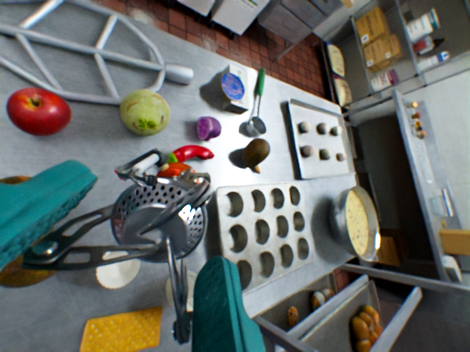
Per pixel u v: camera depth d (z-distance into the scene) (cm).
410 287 222.7
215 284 7.8
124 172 7.4
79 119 36.4
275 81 76.4
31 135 32.1
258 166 58.8
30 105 28.4
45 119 29.1
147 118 36.6
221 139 55.1
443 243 183.8
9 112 27.6
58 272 30.8
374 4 257.0
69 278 31.4
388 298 205.6
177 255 7.8
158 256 7.5
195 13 172.1
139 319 35.3
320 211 76.8
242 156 56.6
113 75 41.5
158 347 36.6
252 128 58.7
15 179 24.9
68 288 31.1
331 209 76.1
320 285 101.7
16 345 27.0
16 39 33.4
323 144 88.6
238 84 56.1
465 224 209.0
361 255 75.6
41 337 28.4
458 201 213.3
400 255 213.5
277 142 69.6
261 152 52.9
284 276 58.7
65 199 5.1
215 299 7.3
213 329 6.4
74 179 5.8
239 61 203.1
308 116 85.7
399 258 210.1
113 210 7.6
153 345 35.8
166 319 38.2
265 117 68.4
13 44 33.1
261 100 69.0
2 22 32.8
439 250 174.0
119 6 138.9
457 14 216.9
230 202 52.3
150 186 7.5
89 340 31.0
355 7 258.6
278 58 231.2
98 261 5.8
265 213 54.8
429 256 230.5
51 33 36.5
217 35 191.6
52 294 29.9
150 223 6.7
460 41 214.7
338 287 225.9
